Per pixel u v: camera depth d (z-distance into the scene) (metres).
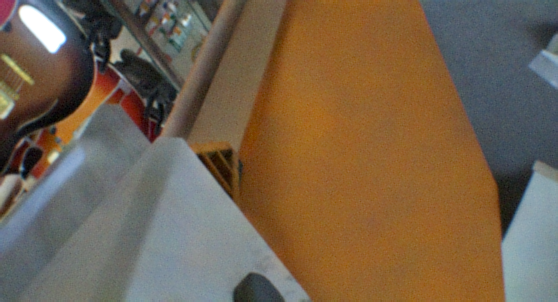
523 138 3.506
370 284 0.186
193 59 2.727
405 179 0.237
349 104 0.211
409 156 0.249
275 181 0.154
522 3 2.667
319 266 0.163
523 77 3.067
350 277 0.176
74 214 0.075
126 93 2.209
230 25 0.228
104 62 2.118
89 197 0.075
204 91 0.202
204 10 4.833
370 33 0.250
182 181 0.061
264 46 0.215
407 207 0.231
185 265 0.053
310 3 0.205
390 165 0.228
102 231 0.056
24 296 0.067
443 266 0.247
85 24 2.034
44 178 0.076
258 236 0.068
